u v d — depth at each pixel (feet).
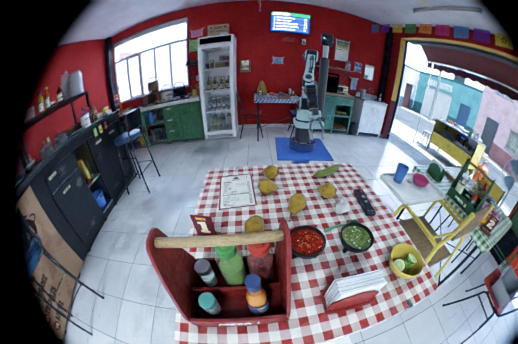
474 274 3.319
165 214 5.125
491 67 3.529
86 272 2.704
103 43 4.614
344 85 10.831
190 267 1.214
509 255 2.848
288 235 0.836
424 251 2.271
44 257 1.202
